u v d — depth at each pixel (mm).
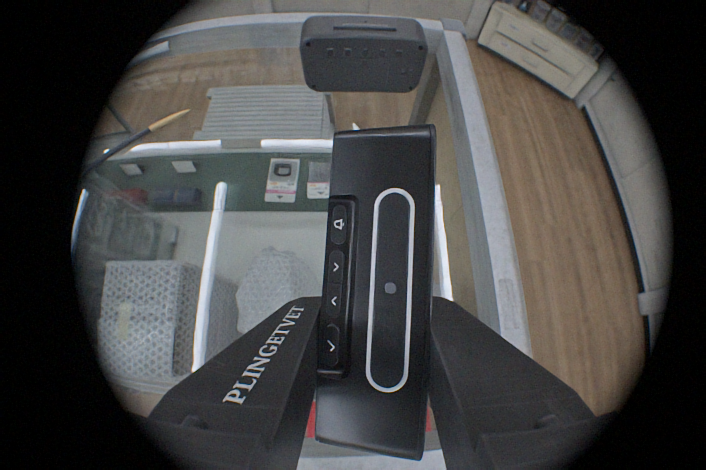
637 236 1257
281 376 70
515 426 54
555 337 1142
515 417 56
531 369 71
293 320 98
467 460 51
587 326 1169
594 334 1159
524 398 61
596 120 1512
